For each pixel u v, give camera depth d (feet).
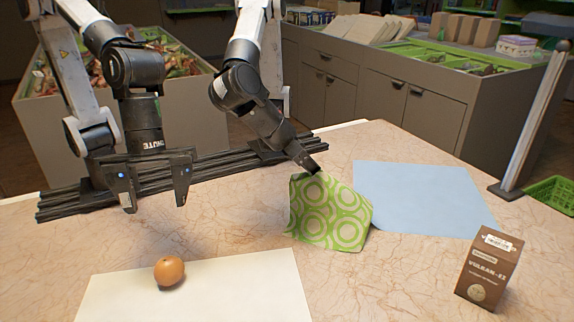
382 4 20.758
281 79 2.796
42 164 5.043
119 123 5.286
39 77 6.180
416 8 38.805
